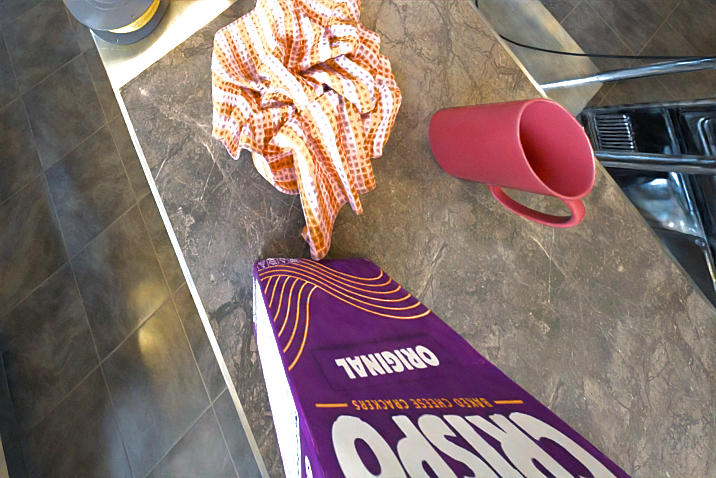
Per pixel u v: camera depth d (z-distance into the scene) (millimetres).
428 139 318
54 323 906
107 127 1080
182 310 925
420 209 298
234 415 856
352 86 280
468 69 343
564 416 253
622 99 1168
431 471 103
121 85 326
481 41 353
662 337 272
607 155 736
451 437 117
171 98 323
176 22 350
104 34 339
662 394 260
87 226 985
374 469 104
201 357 893
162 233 986
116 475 812
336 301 207
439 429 121
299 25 335
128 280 944
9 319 906
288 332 179
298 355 162
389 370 154
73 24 1193
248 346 261
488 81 339
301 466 128
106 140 1066
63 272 945
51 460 817
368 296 213
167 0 354
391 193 301
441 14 362
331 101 286
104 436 834
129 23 290
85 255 961
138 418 848
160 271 954
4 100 1097
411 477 101
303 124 296
